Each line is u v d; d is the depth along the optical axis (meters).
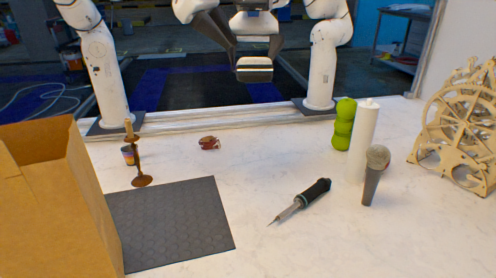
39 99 3.815
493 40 0.939
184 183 0.775
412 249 0.574
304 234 0.615
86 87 4.197
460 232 0.609
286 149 0.925
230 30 0.574
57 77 4.702
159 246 0.591
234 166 0.847
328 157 0.877
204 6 0.535
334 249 0.579
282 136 1.002
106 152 0.936
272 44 0.601
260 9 0.583
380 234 0.610
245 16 0.615
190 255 0.570
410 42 4.016
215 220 0.652
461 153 0.712
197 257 0.568
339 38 1.001
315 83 1.074
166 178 0.803
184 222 0.649
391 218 0.649
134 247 0.591
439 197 0.707
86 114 3.320
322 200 0.708
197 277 0.532
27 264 0.384
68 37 6.378
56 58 5.880
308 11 1.003
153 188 0.759
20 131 0.416
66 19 0.842
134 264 0.555
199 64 5.215
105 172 0.836
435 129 0.763
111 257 0.453
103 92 0.950
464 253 0.563
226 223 0.643
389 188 0.742
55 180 0.345
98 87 0.944
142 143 0.983
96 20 0.951
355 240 0.597
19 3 5.339
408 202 0.694
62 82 4.440
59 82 4.453
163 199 0.719
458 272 0.527
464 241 0.588
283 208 0.686
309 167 0.833
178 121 1.131
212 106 3.443
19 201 0.338
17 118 3.271
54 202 0.359
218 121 1.057
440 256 0.558
